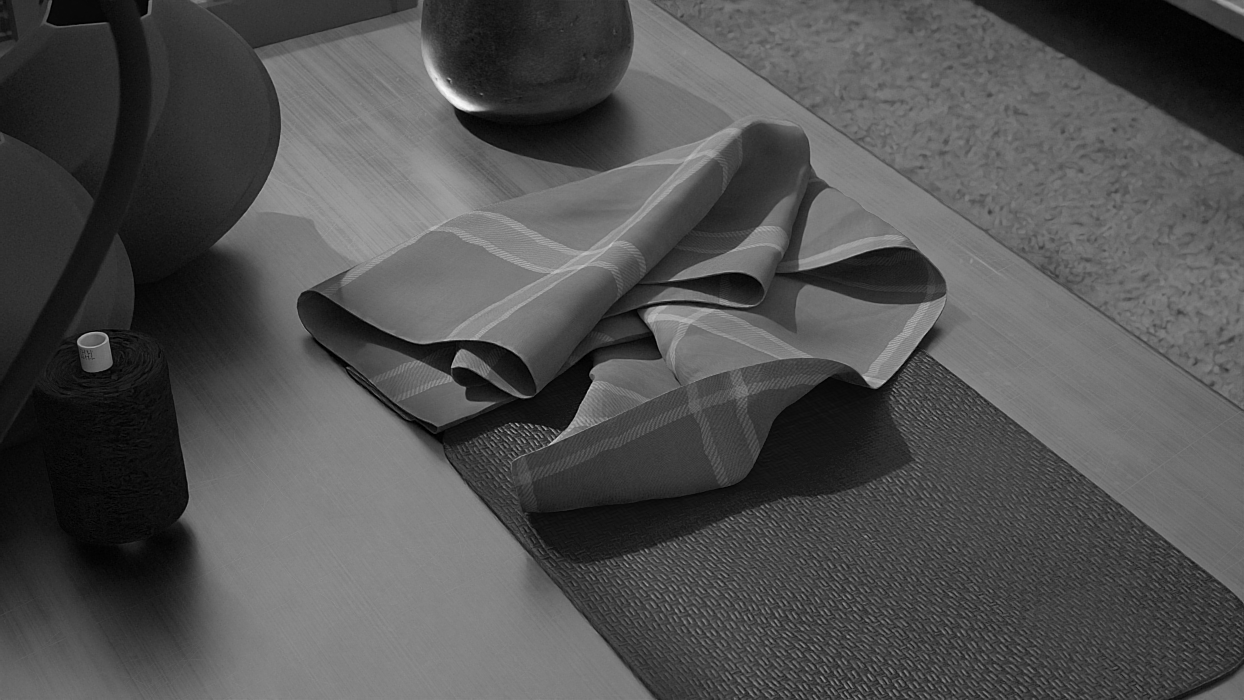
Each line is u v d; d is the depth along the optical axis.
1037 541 0.700
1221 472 0.729
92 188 0.793
